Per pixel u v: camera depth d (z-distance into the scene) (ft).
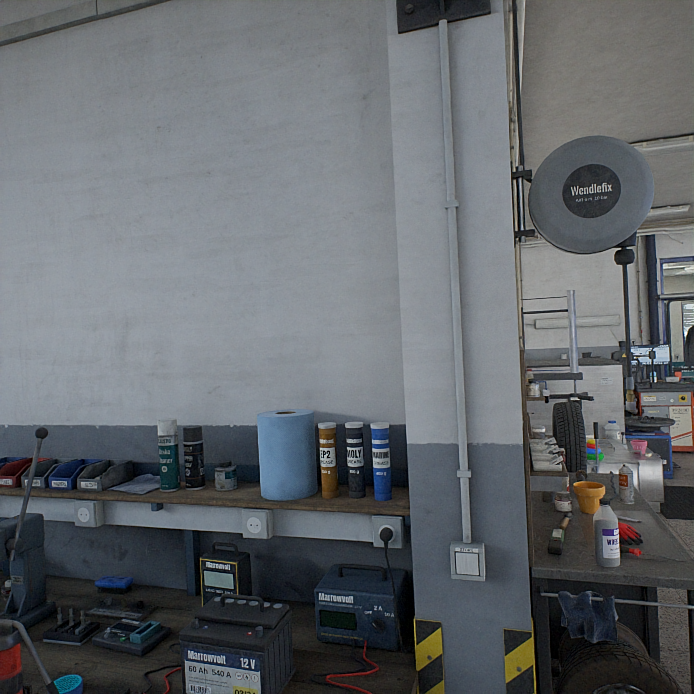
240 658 4.385
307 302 6.092
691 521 15.939
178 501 5.740
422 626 4.775
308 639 5.385
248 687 4.369
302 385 6.134
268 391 6.261
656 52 10.308
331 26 5.934
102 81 6.849
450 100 4.564
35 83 7.168
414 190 4.721
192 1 6.440
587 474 10.977
